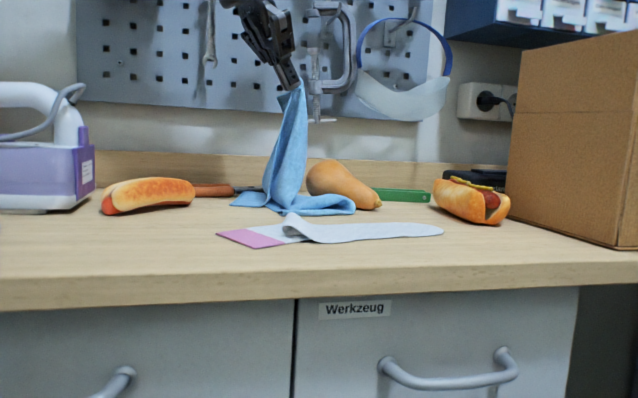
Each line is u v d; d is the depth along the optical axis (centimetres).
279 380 41.8
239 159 78.2
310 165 81.6
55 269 34.1
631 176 48.6
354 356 43.4
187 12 72.4
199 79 74.4
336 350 42.8
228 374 40.4
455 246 48.1
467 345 46.6
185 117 76.6
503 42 86.0
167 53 72.6
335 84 76.4
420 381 41.3
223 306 39.3
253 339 40.5
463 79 88.8
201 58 74.0
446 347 46.0
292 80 61.7
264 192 74.0
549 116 59.0
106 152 72.6
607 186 50.7
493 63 89.9
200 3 72.7
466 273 42.0
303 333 41.7
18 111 70.1
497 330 47.3
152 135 75.7
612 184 50.1
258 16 57.6
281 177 62.8
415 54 83.4
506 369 45.1
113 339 37.4
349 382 43.7
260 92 77.3
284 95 64.0
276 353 41.3
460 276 41.9
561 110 57.1
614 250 50.4
